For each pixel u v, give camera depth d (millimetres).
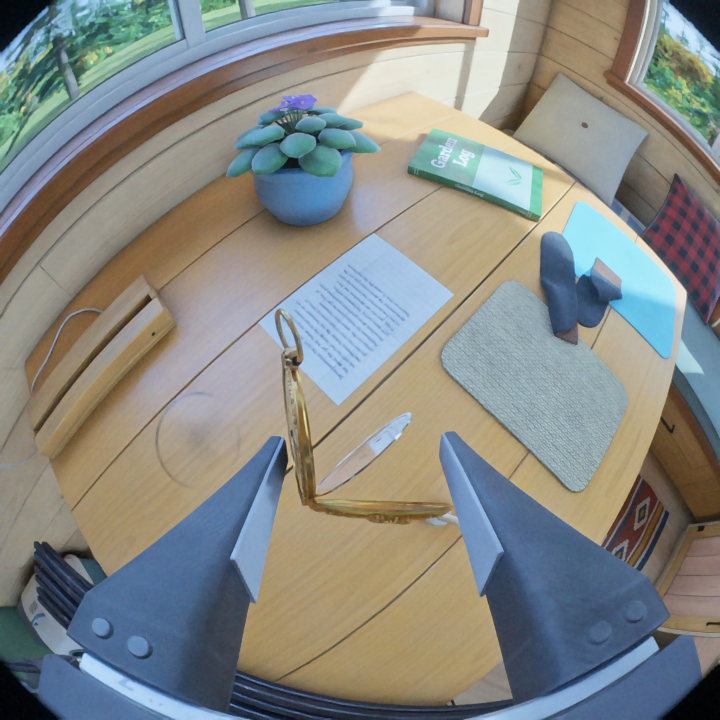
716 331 673
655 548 816
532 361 335
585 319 358
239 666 210
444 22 426
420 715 170
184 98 272
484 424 313
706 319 678
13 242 200
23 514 433
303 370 332
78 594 196
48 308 336
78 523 254
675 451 800
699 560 534
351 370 333
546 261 389
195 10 215
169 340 344
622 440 302
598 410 313
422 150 455
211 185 445
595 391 322
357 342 344
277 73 352
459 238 400
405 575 260
